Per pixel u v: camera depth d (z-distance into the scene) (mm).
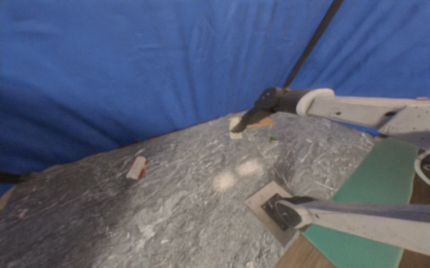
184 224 322
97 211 342
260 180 427
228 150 540
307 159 507
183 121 617
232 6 339
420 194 1011
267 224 317
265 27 438
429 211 99
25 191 382
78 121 378
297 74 777
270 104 238
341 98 139
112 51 290
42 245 285
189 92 494
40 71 261
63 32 238
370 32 484
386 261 691
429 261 700
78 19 232
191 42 364
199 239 298
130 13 261
